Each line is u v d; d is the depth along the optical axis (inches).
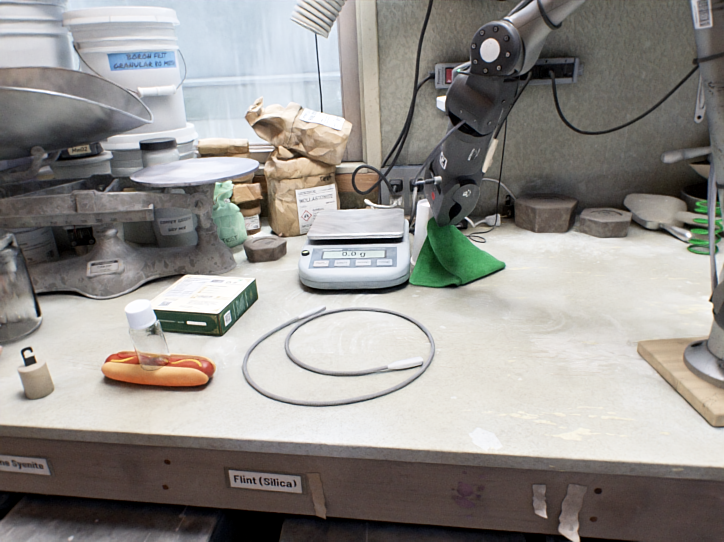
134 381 25.64
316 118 44.65
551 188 47.93
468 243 36.80
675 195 46.67
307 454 21.80
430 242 35.64
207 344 29.39
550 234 43.79
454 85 27.25
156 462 23.40
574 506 21.07
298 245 44.22
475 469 21.08
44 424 23.42
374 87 46.55
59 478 24.68
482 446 20.80
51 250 42.31
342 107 49.17
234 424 22.79
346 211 42.02
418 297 33.73
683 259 37.48
